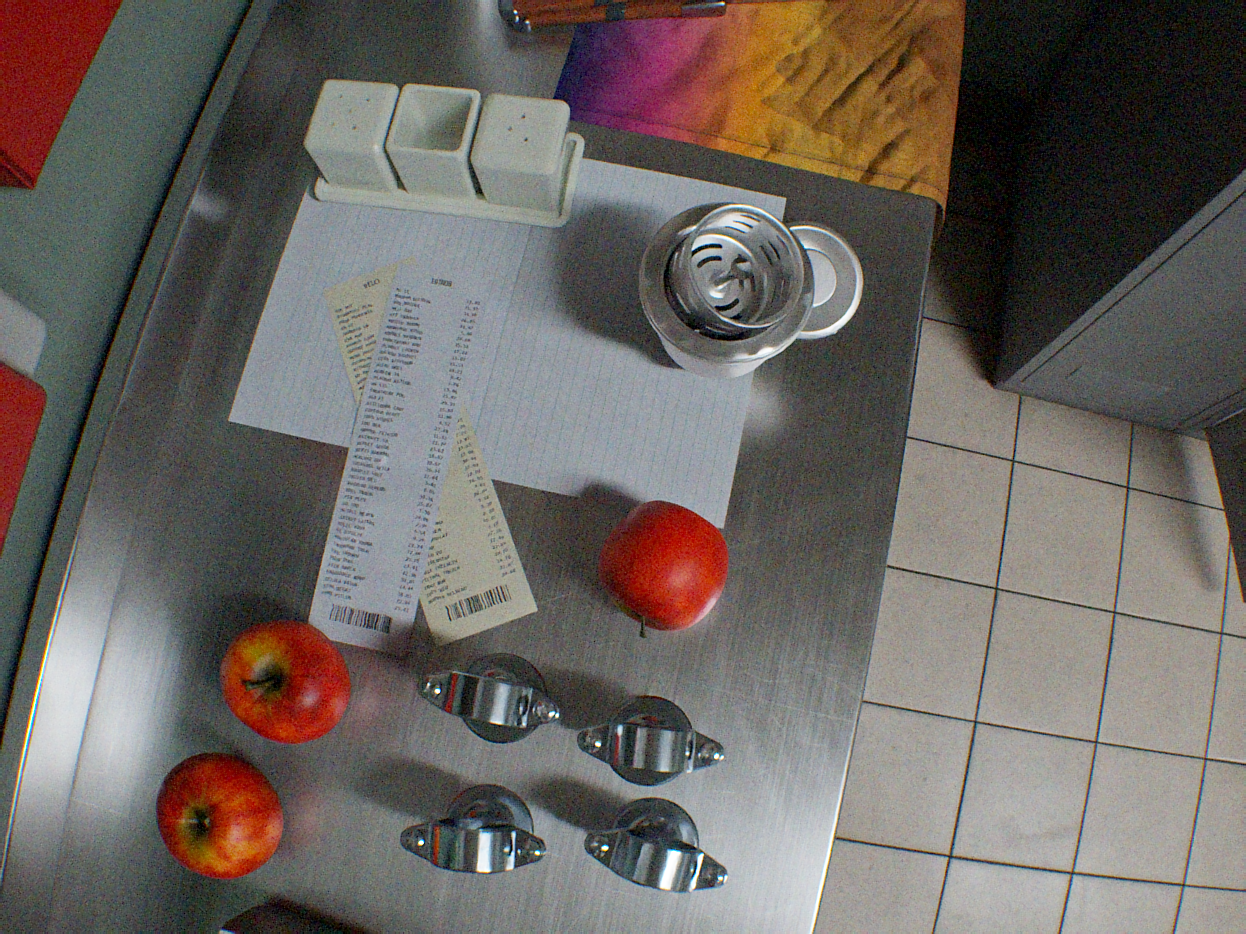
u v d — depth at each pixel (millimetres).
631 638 527
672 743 444
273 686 467
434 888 495
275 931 449
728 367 510
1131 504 1424
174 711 514
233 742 511
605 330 566
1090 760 1336
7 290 421
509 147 527
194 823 452
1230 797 1320
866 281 575
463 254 577
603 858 446
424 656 524
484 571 534
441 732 515
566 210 574
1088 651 1373
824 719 518
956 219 1529
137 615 526
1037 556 1405
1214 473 1436
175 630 525
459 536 538
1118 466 1438
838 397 559
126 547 530
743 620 530
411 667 522
